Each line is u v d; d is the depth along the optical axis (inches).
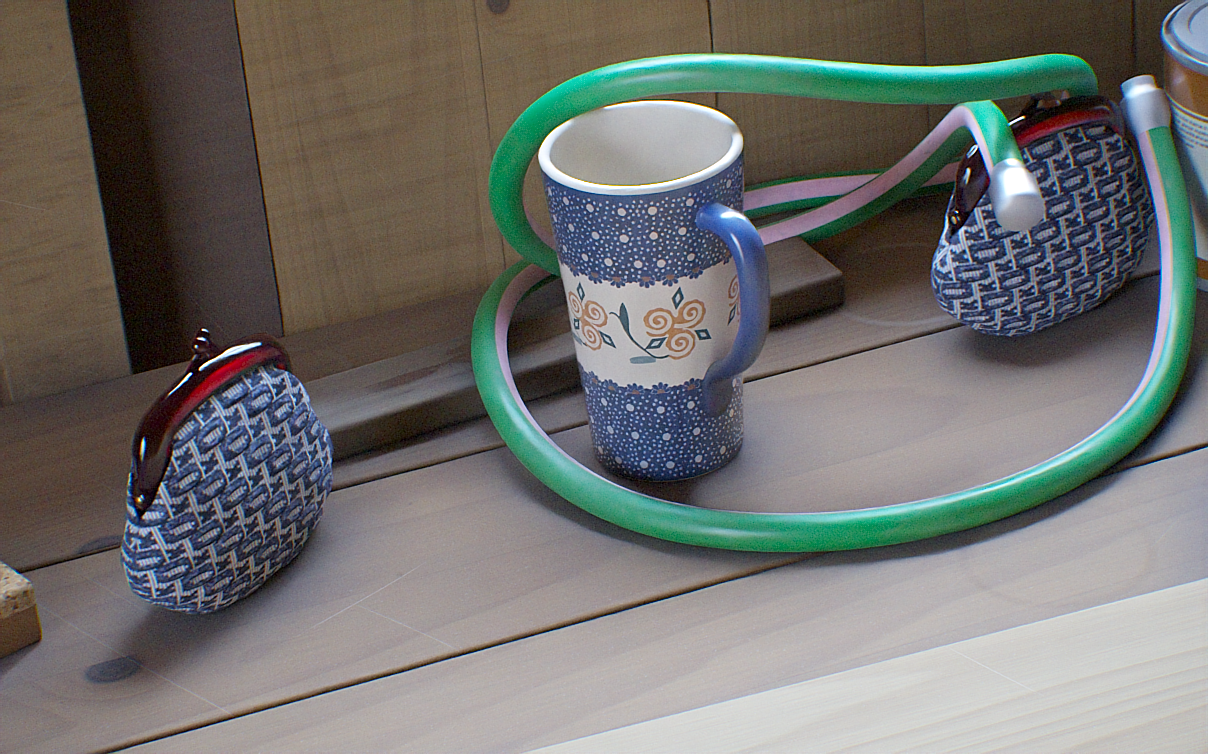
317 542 57.86
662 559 56.40
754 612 54.78
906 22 68.19
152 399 62.73
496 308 61.52
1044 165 60.49
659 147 58.42
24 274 62.18
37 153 61.22
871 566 55.64
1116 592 54.31
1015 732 49.82
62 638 55.97
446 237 66.74
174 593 55.05
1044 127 60.39
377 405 60.33
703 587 55.71
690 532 56.31
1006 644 51.81
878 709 50.65
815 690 51.23
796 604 54.87
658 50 66.48
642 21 66.08
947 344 61.80
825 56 67.89
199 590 55.29
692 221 55.84
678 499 58.00
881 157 69.39
